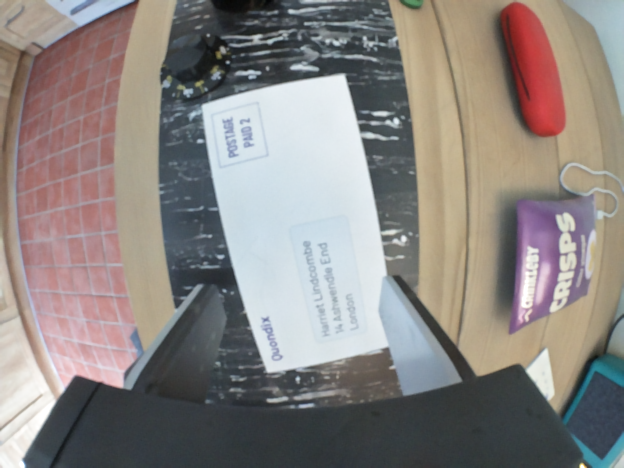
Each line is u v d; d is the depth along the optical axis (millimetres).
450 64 162
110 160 832
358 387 189
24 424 494
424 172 171
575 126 175
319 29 152
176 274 168
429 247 178
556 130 141
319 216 167
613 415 129
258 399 185
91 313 905
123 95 148
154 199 161
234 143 158
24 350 698
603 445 119
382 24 153
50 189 812
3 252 665
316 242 169
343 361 185
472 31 157
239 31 148
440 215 176
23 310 790
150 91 150
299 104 157
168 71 144
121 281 899
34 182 795
